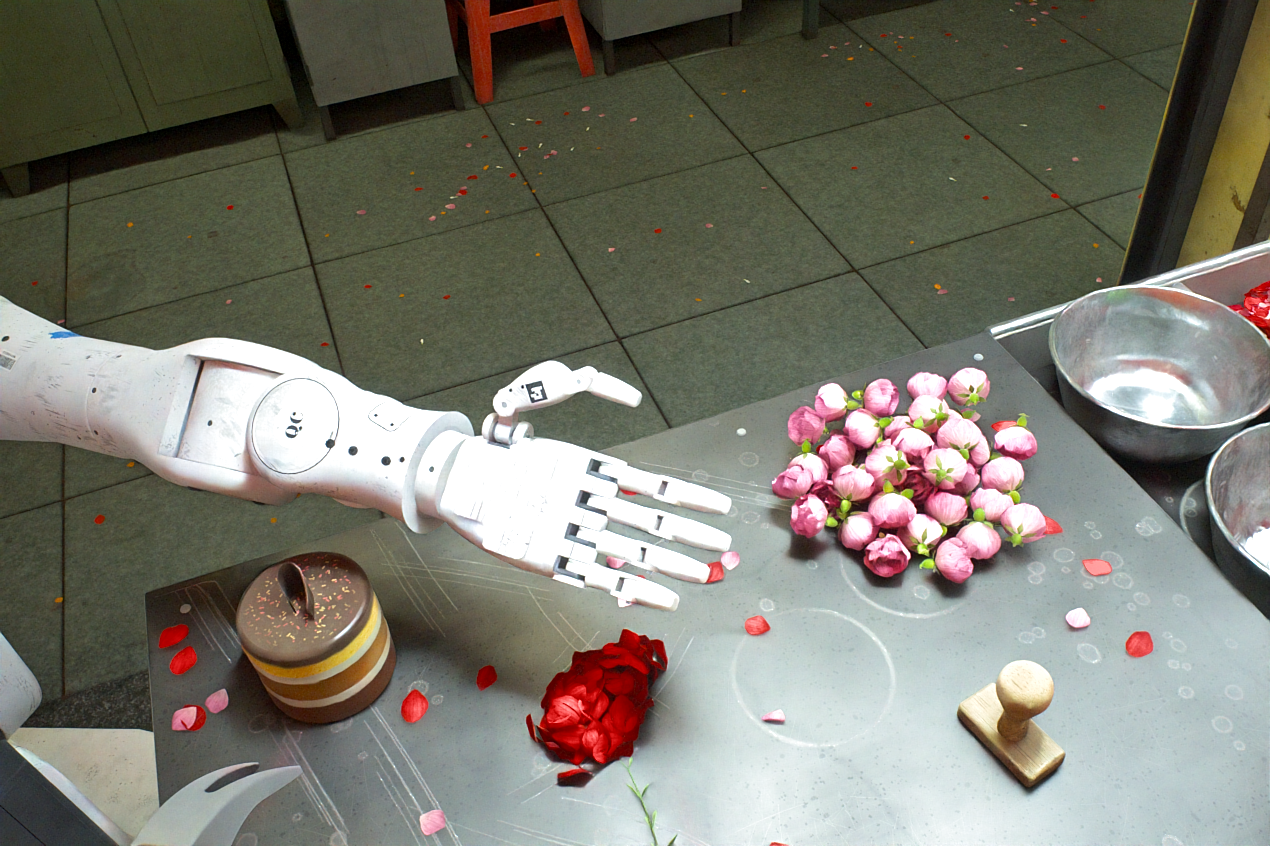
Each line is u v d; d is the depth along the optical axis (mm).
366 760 699
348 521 1999
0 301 838
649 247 2557
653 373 2238
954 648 731
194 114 2908
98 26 2680
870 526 774
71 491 2098
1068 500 817
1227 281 1026
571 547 640
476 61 3031
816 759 680
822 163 2770
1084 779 659
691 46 3280
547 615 770
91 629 1857
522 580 794
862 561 788
